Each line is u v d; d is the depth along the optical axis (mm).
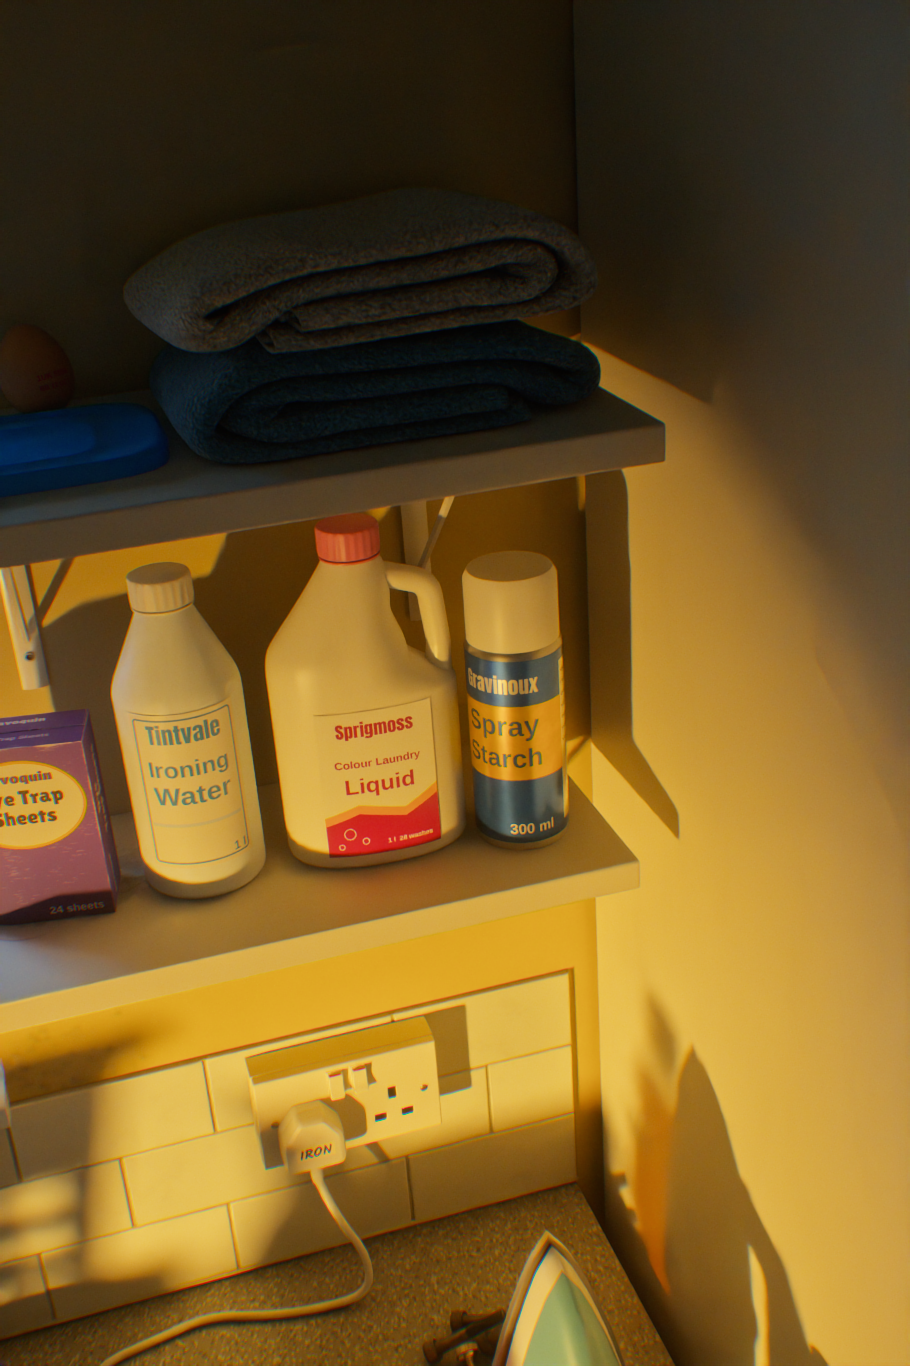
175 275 793
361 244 750
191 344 741
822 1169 877
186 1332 1209
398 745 932
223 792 920
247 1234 1243
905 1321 813
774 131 710
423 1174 1270
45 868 923
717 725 900
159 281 808
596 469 787
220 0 867
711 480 845
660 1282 1222
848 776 756
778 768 831
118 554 983
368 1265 1206
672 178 822
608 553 1022
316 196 925
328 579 898
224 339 742
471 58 918
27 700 1007
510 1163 1293
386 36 899
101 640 1004
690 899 997
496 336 792
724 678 878
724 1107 1009
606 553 1026
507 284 776
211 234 824
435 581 922
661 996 1088
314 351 770
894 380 651
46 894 932
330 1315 1213
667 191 831
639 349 908
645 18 819
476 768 967
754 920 902
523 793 955
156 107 880
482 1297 1217
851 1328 882
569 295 787
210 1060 1161
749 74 723
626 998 1167
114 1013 1128
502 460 770
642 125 847
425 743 938
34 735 900
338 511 757
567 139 954
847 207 662
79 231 896
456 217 770
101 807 936
